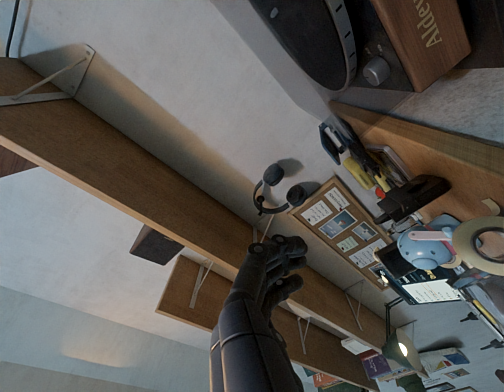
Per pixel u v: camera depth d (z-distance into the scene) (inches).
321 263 37.45
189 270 33.12
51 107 18.02
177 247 22.73
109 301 40.18
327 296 34.81
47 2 17.02
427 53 6.73
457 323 54.03
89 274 35.57
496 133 7.44
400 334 31.76
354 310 39.78
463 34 6.51
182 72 20.21
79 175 15.80
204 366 53.53
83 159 16.98
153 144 23.92
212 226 23.94
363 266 37.81
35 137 15.18
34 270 34.27
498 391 95.23
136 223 30.09
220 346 3.11
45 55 18.90
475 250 7.68
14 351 35.56
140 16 17.81
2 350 34.82
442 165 8.78
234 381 2.51
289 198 25.86
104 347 42.57
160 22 18.09
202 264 35.44
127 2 17.28
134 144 23.16
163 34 18.55
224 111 22.39
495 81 8.76
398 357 28.42
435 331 55.96
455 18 6.27
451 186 9.59
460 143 7.82
